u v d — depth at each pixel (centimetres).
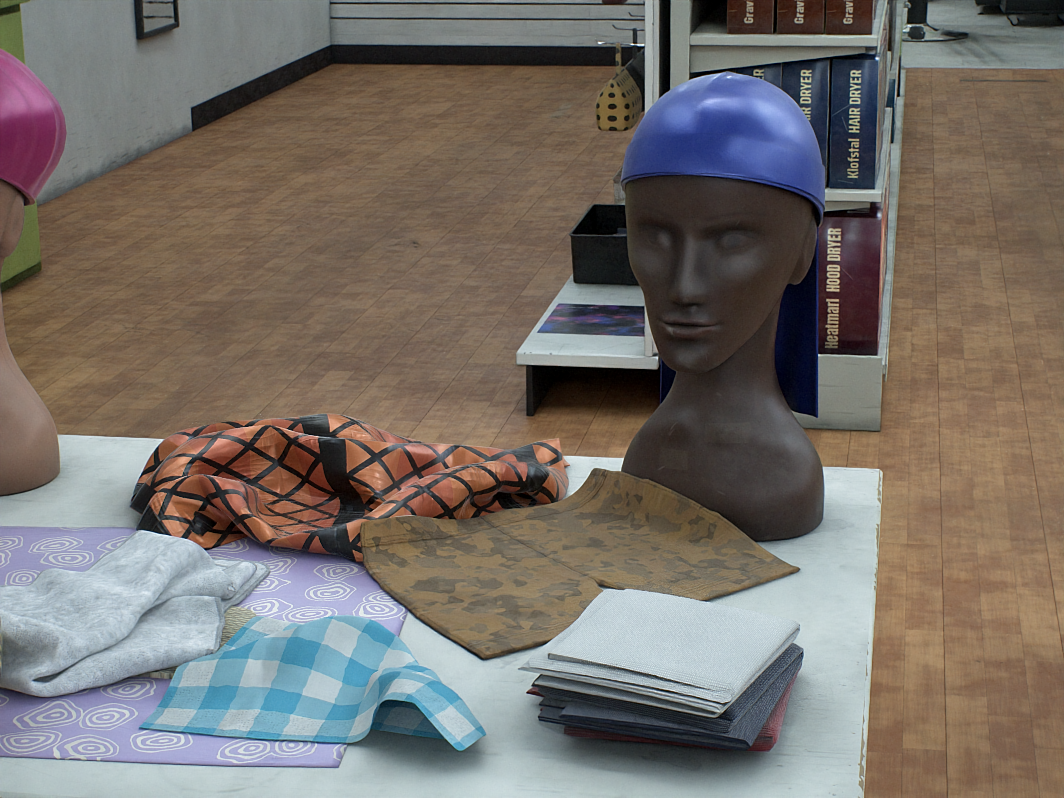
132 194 741.4
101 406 487.5
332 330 552.4
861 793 125.2
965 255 628.3
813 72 445.7
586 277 533.4
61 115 179.8
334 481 174.5
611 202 715.0
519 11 1056.9
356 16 1072.4
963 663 339.4
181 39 858.2
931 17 1250.7
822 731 132.9
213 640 146.0
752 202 155.9
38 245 618.9
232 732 133.5
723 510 165.8
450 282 603.7
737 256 156.8
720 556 162.0
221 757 130.4
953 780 299.9
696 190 155.5
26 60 709.1
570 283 535.2
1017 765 304.1
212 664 139.5
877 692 329.1
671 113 157.7
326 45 1070.1
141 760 130.1
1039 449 446.5
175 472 171.9
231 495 167.5
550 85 993.1
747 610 138.5
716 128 155.5
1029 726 316.6
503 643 146.1
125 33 797.1
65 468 186.6
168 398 493.1
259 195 736.2
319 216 698.9
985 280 596.8
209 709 136.3
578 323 495.4
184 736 133.4
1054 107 905.5
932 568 380.3
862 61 443.3
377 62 1076.8
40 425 181.5
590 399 487.4
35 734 134.0
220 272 620.3
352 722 134.2
